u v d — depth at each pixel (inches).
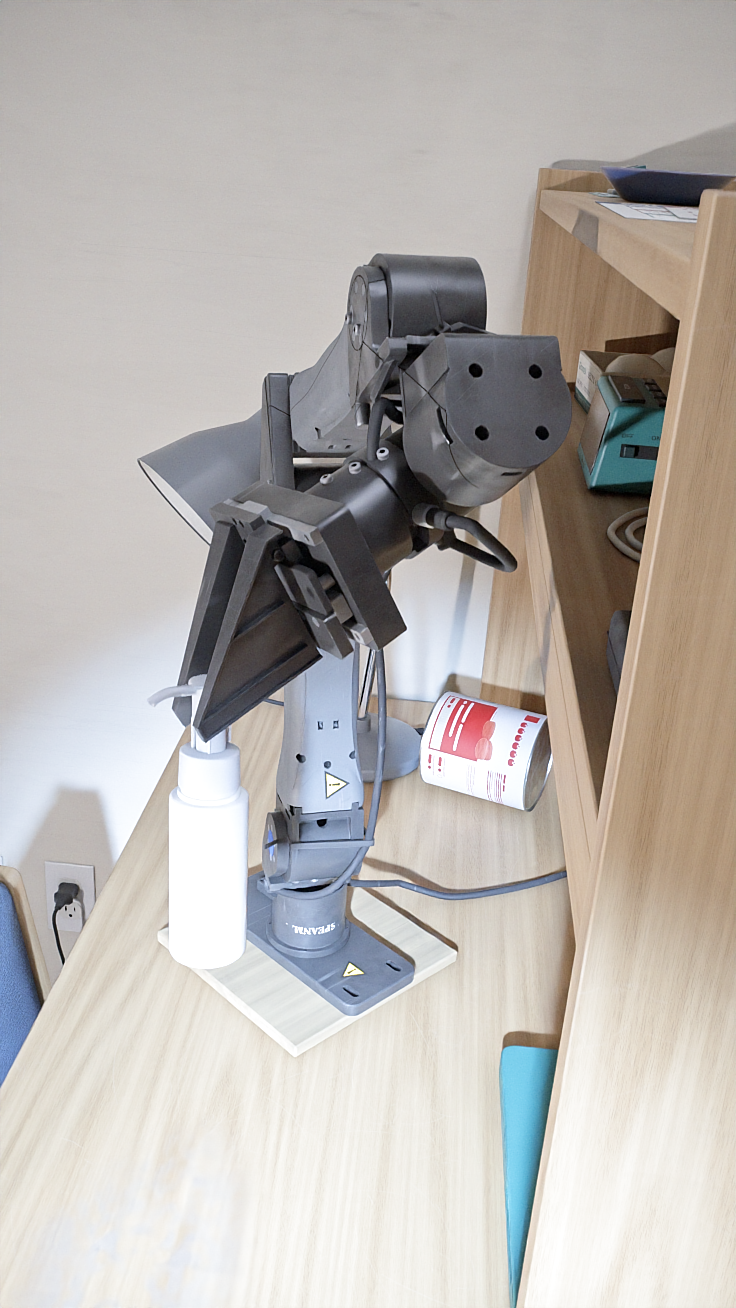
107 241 50.22
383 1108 32.55
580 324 48.30
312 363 51.46
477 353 19.97
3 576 56.91
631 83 45.99
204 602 22.45
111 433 53.57
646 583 14.01
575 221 29.84
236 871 22.84
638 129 46.61
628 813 15.21
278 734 52.85
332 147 47.92
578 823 19.02
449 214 48.52
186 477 40.85
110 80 47.69
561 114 46.65
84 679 58.75
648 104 46.23
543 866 44.25
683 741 14.73
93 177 49.24
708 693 14.44
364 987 35.93
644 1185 17.71
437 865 43.87
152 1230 28.45
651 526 14.01
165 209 49.48
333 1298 27.07
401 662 56.76
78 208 49.79
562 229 46.91
